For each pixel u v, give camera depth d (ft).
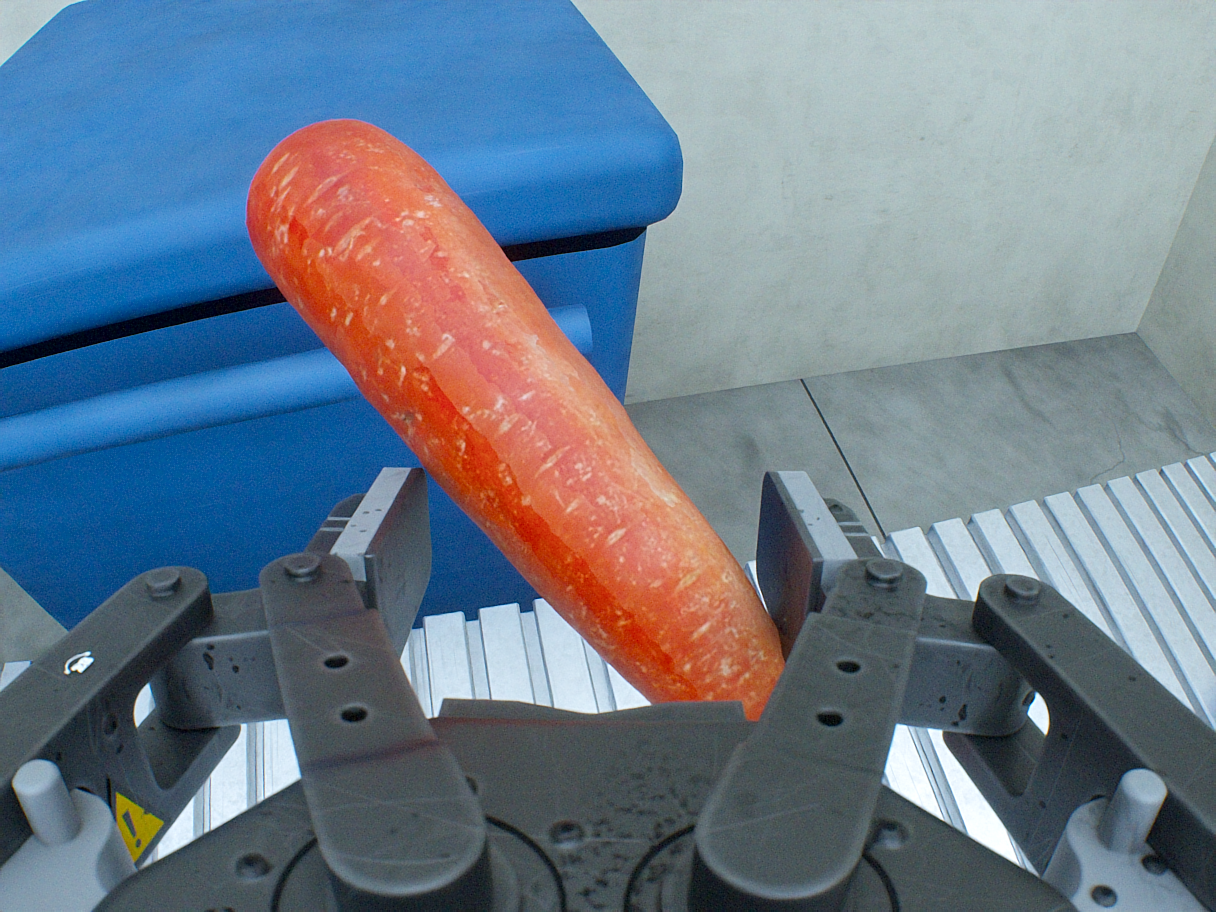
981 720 0.328
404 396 0.455
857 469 5.521
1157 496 1.753
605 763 0.242
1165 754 0.217
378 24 2.040
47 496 1.739
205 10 2.366
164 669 0.317
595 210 1.568
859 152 4.828
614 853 0.206
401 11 2.115
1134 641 1.482
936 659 0.328
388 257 0.451
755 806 0.186
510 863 0.197
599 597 0.421
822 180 4.934
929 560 1.657
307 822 0.210
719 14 4.047
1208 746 0.217
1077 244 5.713
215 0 2.450
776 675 0.414
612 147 1.509
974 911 0.176
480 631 1.569
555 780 0.234
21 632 4.564
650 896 0.191
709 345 5.732
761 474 5.504
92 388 1.549
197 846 0.196
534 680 1.534
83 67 2.092
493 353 0.441
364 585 0.370
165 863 0.188
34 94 1.975
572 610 0.435
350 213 0.459
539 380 0.437
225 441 1.770
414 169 0.490
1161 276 6.123
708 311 5.514
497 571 2.433
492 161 1.474
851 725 0.226
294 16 2.175
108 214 1.381
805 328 5.797
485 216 1.520
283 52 1.936
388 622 0.393
